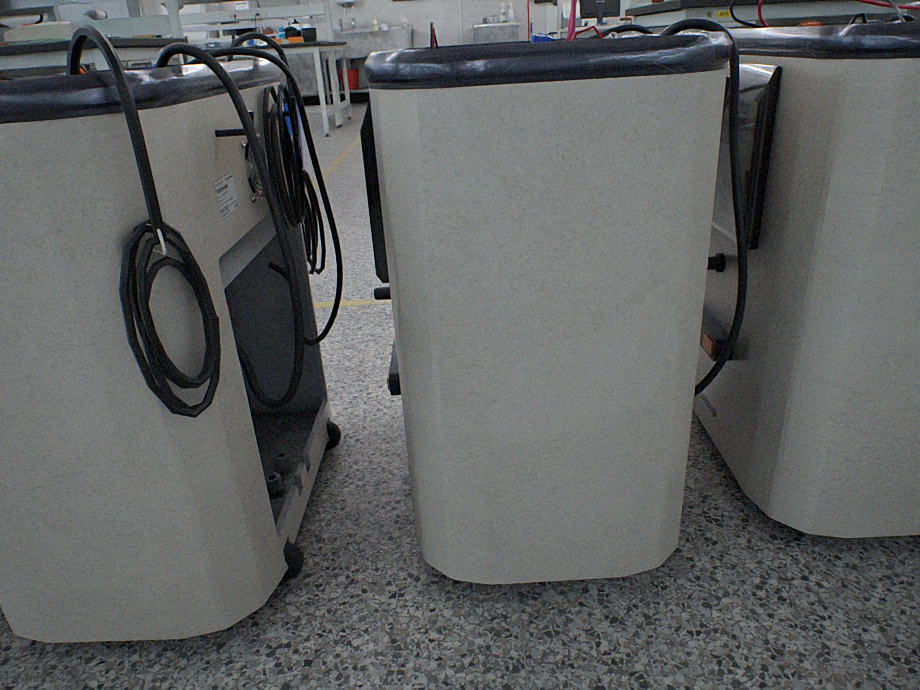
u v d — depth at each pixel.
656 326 0.747
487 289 0.720
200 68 0.735
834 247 0.796
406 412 0.868
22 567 0.792
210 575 0.814
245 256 0.951
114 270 0.647
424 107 0.652
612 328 0.742
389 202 0.731
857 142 0.742
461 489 0.840
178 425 0.732
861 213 0.763
